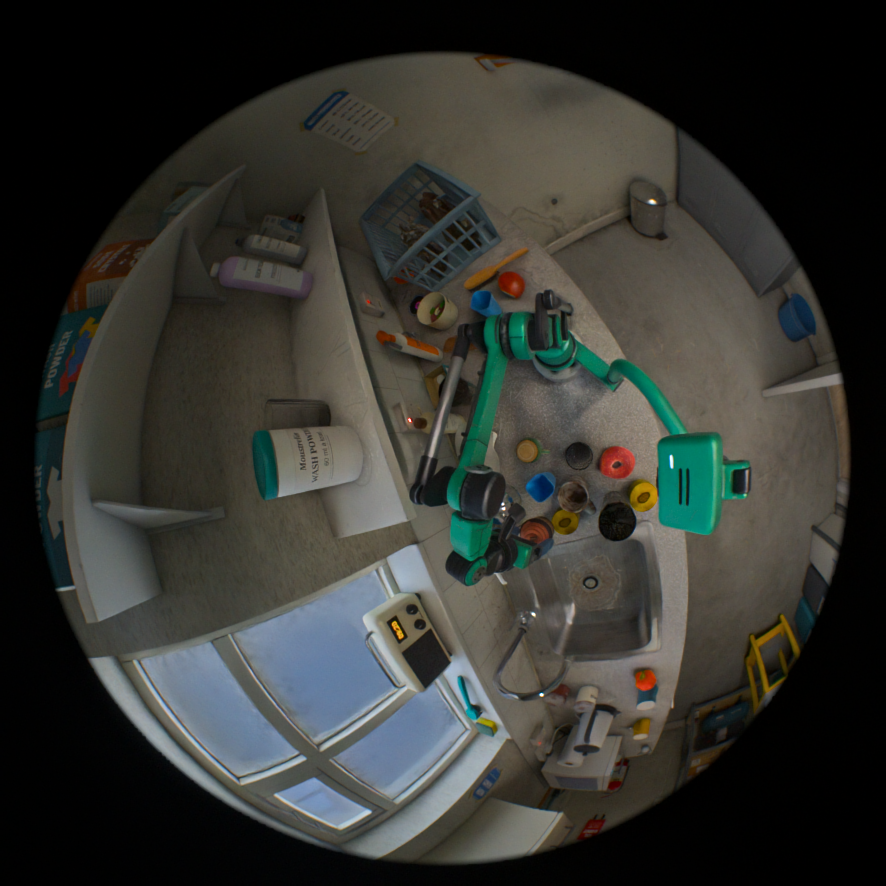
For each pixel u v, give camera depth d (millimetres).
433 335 803
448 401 250
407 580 576
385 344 579
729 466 104
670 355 884
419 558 534
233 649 246
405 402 723
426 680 416
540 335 227
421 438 717
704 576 792
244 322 384
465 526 239
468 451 248
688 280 647
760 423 514
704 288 587
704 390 778
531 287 565
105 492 65
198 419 276
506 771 335
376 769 254
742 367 553
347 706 355
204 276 238
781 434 383
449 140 354
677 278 696
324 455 263
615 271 953
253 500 326
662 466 163
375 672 461
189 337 268
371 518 321
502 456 708
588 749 308
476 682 480
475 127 284
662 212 438
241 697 201
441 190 631
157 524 162
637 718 359
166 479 208
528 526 391
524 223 898
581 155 355
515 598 724
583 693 516
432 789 239
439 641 506
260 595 272
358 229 732
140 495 156
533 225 915
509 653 531
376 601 572
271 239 337
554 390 587
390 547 506
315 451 255
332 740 257
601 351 490
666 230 587
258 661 285
